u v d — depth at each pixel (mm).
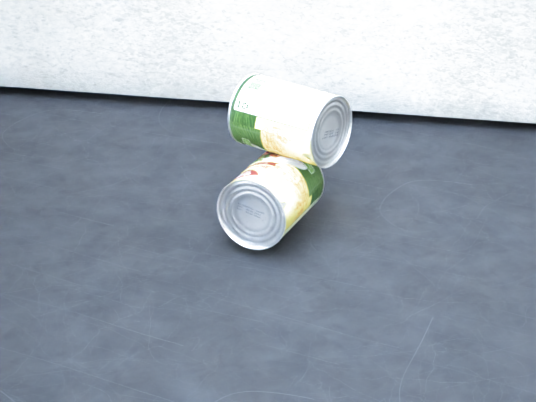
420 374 1211
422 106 1713
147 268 1375
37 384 1185
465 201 1528
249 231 1389
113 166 1594
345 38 1689
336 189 1550
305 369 1215
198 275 1364
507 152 1653
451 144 1671
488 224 1478
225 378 1199
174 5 1701
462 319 1298
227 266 1382
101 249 1410
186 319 1288
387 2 1662
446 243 1437
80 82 1763
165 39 1722
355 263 1393
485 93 1695
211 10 1697
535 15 1644
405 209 1507
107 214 1482
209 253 1407
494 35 1661
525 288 1354
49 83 1770
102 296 1323
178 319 1288
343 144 1417
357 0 1666
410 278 1367
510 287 1355
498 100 1696
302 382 1196
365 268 1384
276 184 1371
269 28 1697
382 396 1179
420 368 1220
